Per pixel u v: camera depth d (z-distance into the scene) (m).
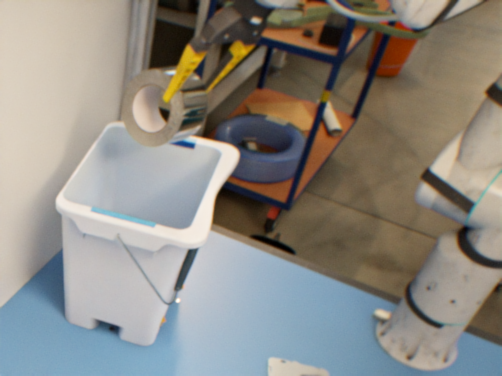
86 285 1.288
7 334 1.380
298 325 1.397
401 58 3.591
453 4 0.771
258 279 1.497
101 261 1.221
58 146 1.338
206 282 1.490
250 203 2.866
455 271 1.161
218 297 1.456
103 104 1.427
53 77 1.208
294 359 1.331
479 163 1.073
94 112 1.407
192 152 1.296
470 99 3.508
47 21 1.115
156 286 1.209
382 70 3.661
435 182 1.114
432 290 1.214
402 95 3.539
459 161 1.093
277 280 1.495
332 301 1.447
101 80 1.371
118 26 1.331
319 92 3.563
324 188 2.944
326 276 1.508
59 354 1.341
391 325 1.342
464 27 4.153
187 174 1.332
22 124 1.189
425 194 1.137
